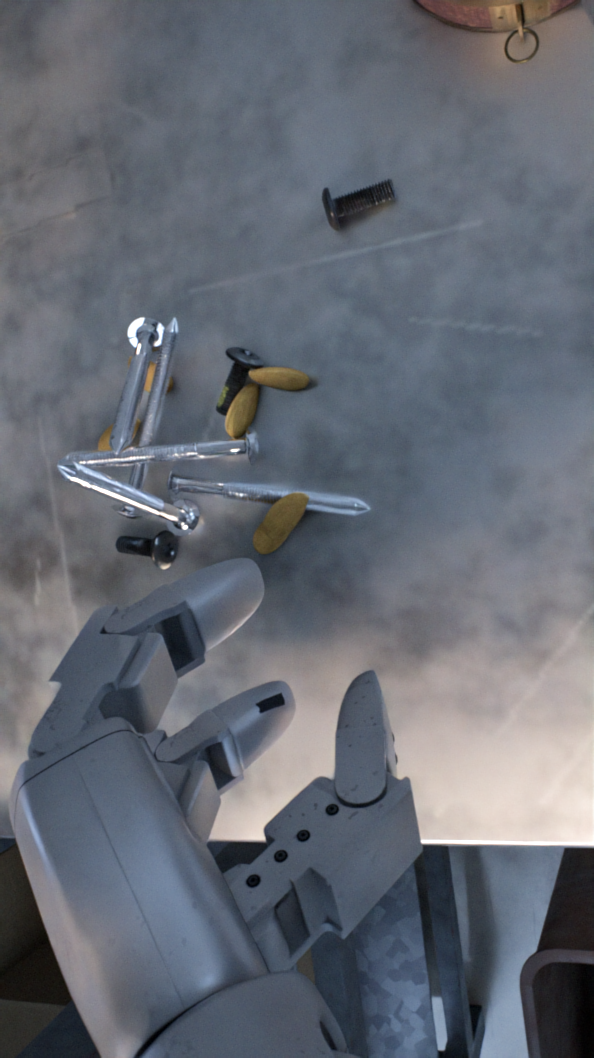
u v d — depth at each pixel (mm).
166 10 354
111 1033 169
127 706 239
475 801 326
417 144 321
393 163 324
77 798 197
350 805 218
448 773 329
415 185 322
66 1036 355
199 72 350
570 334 306
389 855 218
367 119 327
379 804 215
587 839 313
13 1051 634
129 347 368
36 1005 591
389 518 332
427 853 986
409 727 334
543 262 308
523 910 1067
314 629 345
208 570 276
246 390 342
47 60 375
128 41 361
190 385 359
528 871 1062
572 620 310
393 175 325
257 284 346
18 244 385
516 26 304
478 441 319
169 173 357
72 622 386
